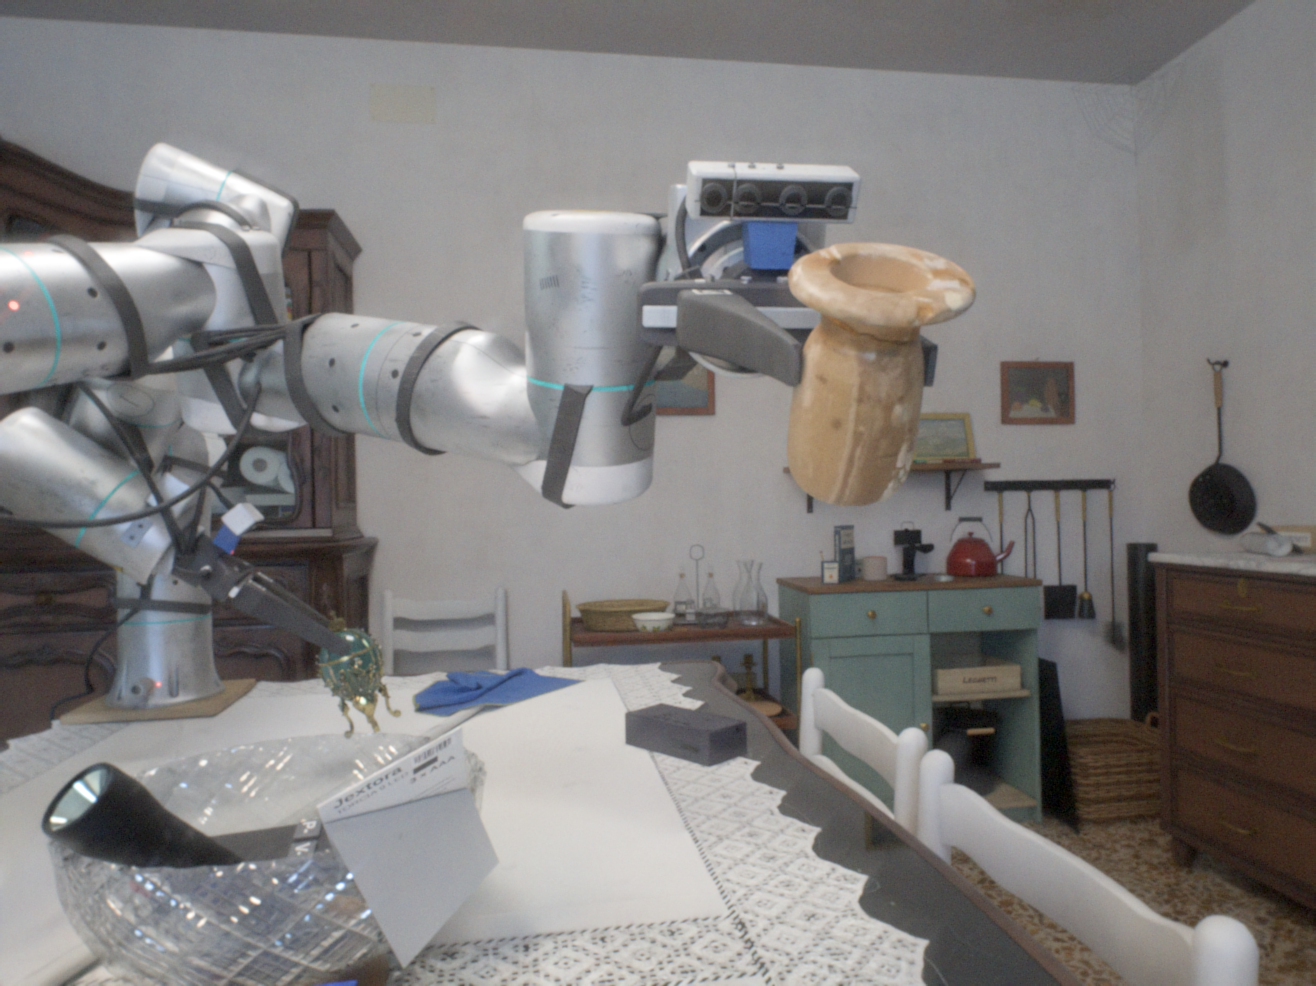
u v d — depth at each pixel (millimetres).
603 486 620
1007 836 788
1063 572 3199
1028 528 3179
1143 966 614
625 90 2969
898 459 315
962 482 3142
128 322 643
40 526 550
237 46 2780
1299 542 2394
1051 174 3207
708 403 2986
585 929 584
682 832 751
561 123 2935
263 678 2354
